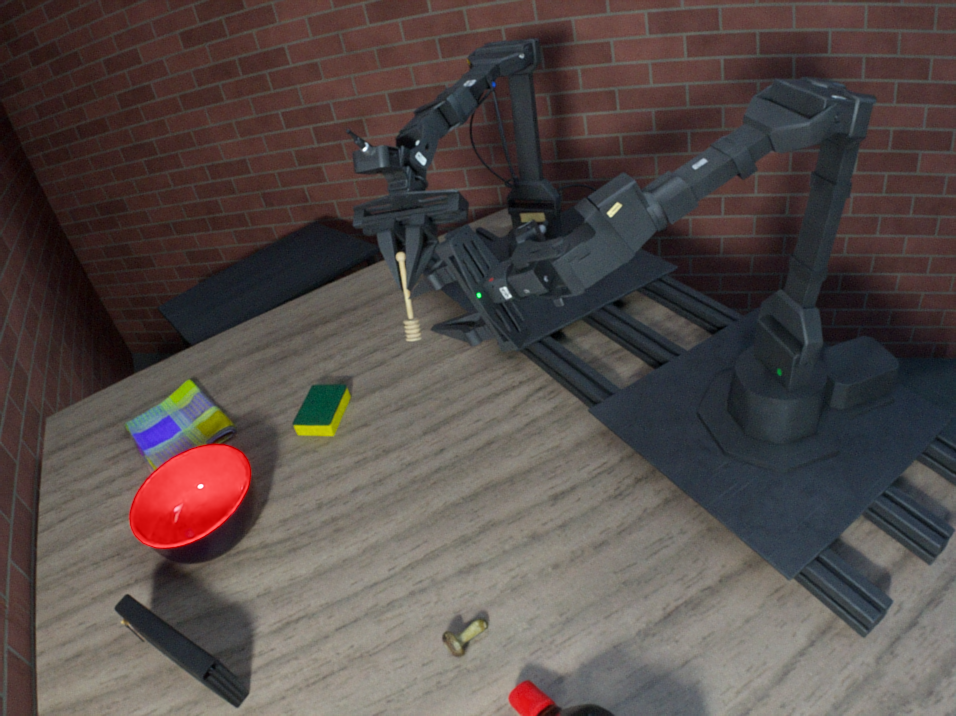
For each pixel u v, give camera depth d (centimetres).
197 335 160.1
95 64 214.6
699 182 57.3
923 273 186.1
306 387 116.5
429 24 180.4
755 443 77.7
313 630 74.4
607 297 112.8
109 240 274.1
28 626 93.8
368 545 84.0
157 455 105.8
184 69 208.6
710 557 72.0
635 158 191.8
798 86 55.7
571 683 63.2
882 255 187.2
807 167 177.5
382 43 187.6
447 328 74.8
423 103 197.7
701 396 87.9
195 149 230.2
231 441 107.8
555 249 60.5
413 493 90.3
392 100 199.5
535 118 107.8
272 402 114.8
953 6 134.4
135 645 75.7
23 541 108.9
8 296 163.5
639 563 73.6
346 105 204.5
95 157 244.4
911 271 187.2
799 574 65.4
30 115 237.7
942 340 198.8
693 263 209.6
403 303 134.2
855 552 67.1
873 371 76.8
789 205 186.9
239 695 66.8
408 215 76.6
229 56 201.7
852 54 152.4
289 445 104.0
